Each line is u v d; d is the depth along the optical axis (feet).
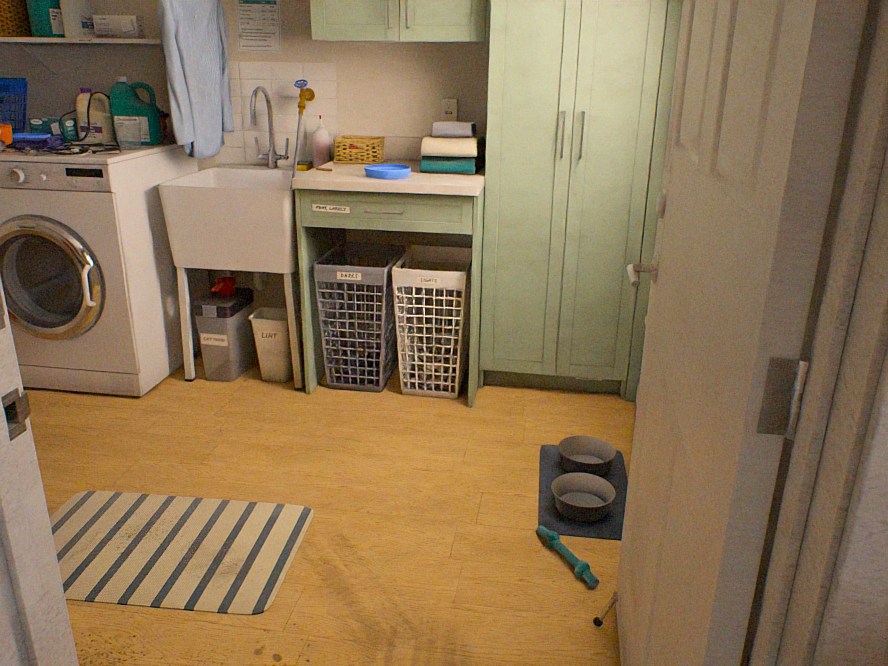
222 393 10.387
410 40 9.443
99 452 8.823
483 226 9.899
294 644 6.003
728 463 2.851
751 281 2.696
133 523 7.464
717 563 2.917
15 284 10.017
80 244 9.394
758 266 2.616
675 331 4.291
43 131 10.657
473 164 9.641
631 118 9.055
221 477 8.340
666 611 4.008
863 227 2.102
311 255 10.036
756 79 2.855
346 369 10.678
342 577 6.777
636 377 10.166
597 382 10.519
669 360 4.436
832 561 2.255
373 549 7.165
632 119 9.057
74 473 8.379
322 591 6.597
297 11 10.578
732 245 3.032
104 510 7.668
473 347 9.750
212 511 7.676
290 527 7.435
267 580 6.685
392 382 10.808
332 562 6.974
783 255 2.445
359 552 7.119
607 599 6.547
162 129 10.835
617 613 6.255
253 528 7.412
